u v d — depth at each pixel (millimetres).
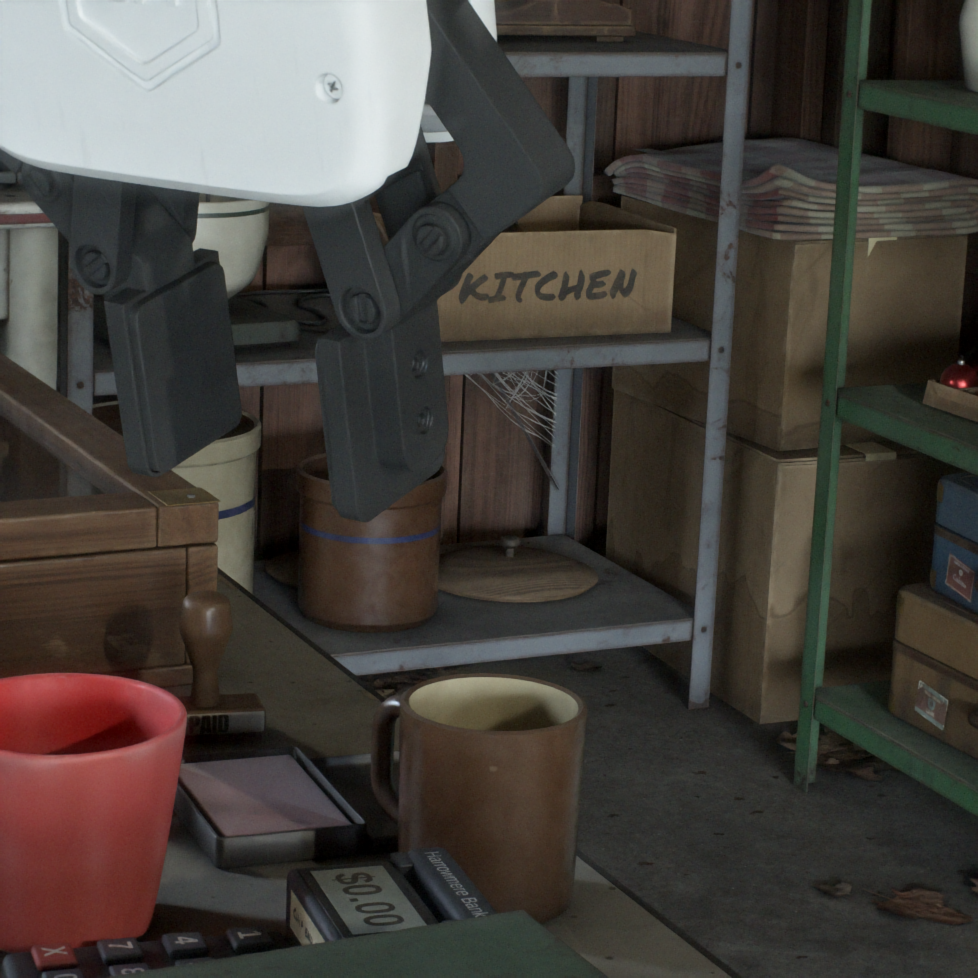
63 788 1104
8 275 3074
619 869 3220
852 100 3288
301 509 3665
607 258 3637
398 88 492
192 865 1246
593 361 3604
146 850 1140
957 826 3399
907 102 3187
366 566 3613
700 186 3772
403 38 490
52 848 1114
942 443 3171
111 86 515
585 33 3632
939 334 3802
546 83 4088
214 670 1404
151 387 564
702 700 3803
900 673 3371
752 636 3752
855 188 3345
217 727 1402
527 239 3585
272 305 3771
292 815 1274
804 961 2983
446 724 1233
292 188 502
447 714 1232
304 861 1257
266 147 501
